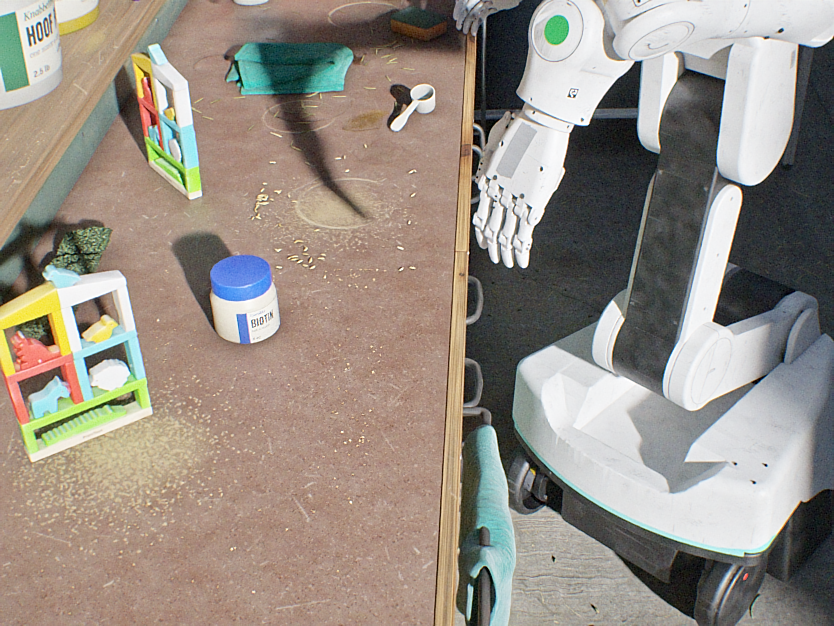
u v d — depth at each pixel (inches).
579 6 42.39
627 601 86.84
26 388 52.96
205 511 46.16
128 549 44.57
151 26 84.13
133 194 67.80
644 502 79.69
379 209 65.62
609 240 129.18
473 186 140.18
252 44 82.19
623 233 130.34
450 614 41.57
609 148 147.48
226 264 54.93
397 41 86.12
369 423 50.33
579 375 85.58
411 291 58.70
